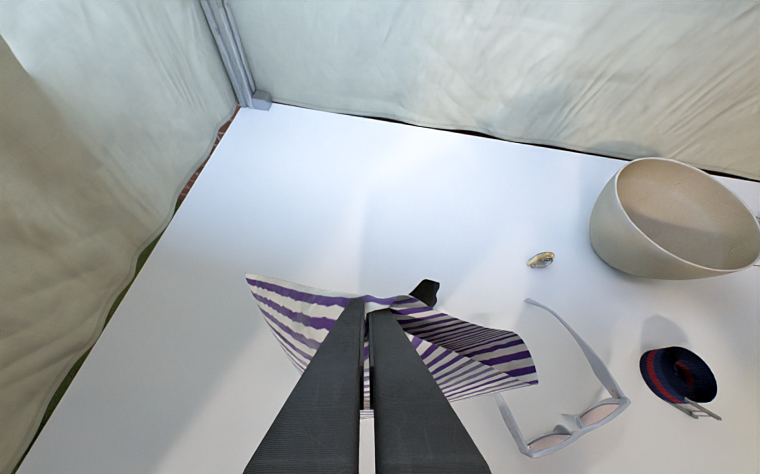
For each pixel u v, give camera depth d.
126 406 0.353
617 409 0.339
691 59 0.436
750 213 0.392
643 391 0.388
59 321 0.337
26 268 0.302
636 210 0.493
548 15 0.423
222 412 0.354
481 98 0.555
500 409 0.349
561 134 0.583
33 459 0.325
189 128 0.490
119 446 0.334
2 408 0.304
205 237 0.468
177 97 0.453
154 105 0.419
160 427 0.344
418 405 0.063
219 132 1.008
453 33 0.462
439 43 0.477
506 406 0.336
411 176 0.550
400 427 0.058
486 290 0.446
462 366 0.168
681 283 0.468
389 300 0.107
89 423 0.343
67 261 0.338
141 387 0.363
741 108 0.485
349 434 0.057
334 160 0.561
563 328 0.424
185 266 0.443
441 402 0.064
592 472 0.343
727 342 0.425
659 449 0.357
